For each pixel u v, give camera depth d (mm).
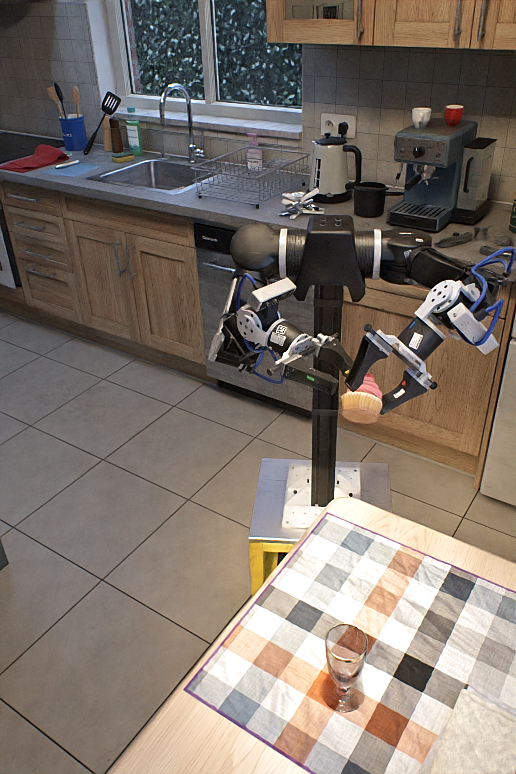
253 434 2780
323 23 2206
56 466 2637
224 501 2436
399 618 1095
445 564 1190
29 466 2642
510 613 1097
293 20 2264
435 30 2024
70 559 2216
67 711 1760
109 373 3236
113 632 1966
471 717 924
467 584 1150
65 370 3273
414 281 1307
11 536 2315
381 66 2482
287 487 1776
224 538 2277
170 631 1964
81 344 3497
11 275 3445
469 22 1962
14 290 3573
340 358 1085
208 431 2807
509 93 2282
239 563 2180
